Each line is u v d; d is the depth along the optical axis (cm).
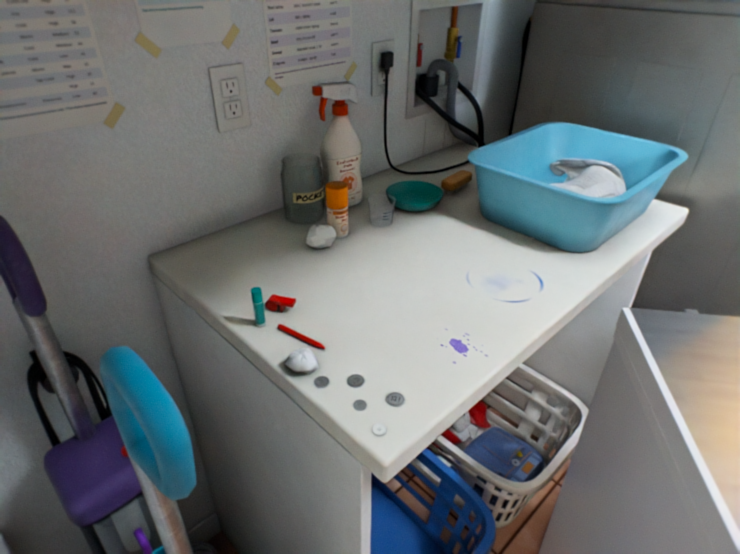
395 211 111.1
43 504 101.7
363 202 114.8
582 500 104.3
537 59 128.9
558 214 93.2
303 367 67.7
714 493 60.5
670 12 105.7
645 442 78.5
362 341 74.8
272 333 76.2
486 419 174.6
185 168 93.2
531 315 80.4
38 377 82.9
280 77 99.3
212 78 89.5
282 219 107.5
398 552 139.3
